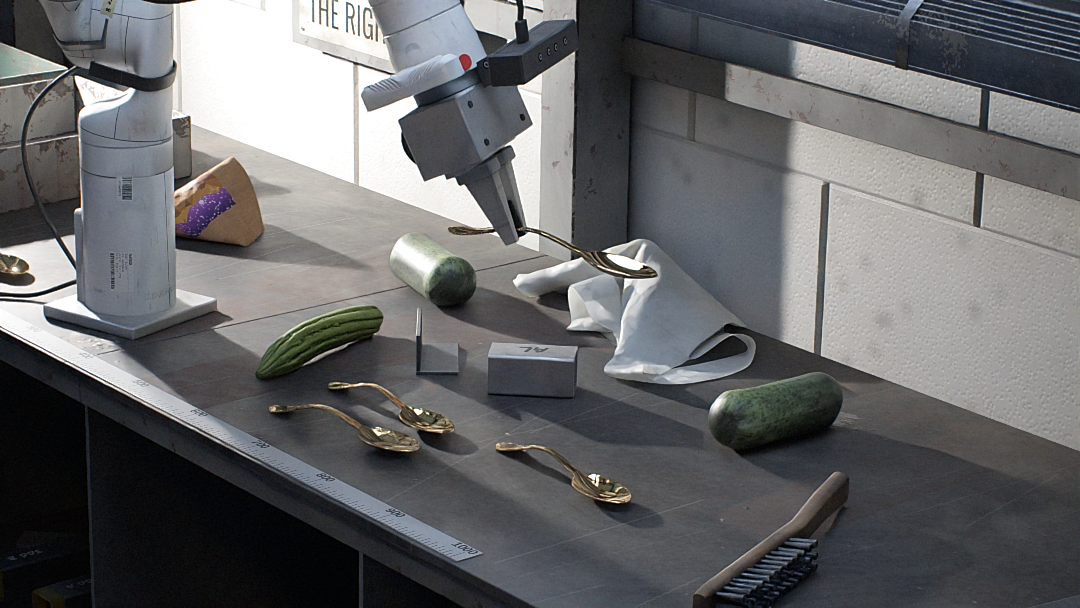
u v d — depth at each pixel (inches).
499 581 85.59
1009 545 89.02
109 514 107.41
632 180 119.68
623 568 86.72
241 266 116.44
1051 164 99.69
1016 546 88.95
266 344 106.82
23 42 153.53
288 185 128.68
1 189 123.06
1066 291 101.62
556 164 117.80
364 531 91.65
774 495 92.80
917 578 86.36
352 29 131.69
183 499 109.51
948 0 85.86
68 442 126.91
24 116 134.76
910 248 107.44
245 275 115.25
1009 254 103.48
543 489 92.96
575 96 116.04
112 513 107.49
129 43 104.92
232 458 96.08
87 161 106.96
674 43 115.95
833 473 91.87
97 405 104.37
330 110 136.66
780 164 112.30
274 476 94.14
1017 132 102.09
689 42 115.21
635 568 86.74
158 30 105.19
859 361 110.77
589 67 116.05
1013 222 103.04
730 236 115.40
